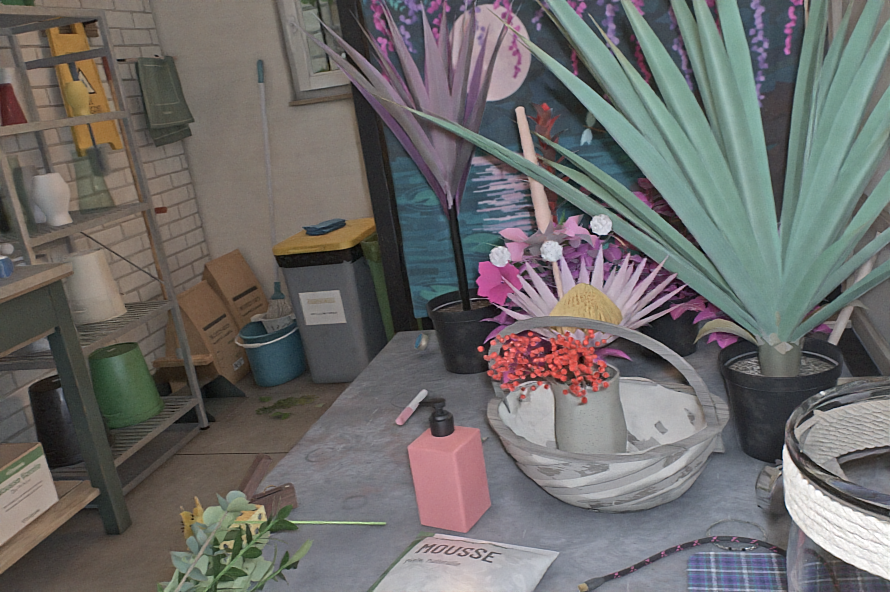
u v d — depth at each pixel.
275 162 3.942
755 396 1.149
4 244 2.316
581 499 1.091
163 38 3.893
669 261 1.163
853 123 0.941
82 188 3.345
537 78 1.782
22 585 2.372
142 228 3.699
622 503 1.066
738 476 1.160
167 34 3.881
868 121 0.935
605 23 1.709
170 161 3.938
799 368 1.176
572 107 1.797
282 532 1.197
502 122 1.844
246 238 4.110
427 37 1.422
